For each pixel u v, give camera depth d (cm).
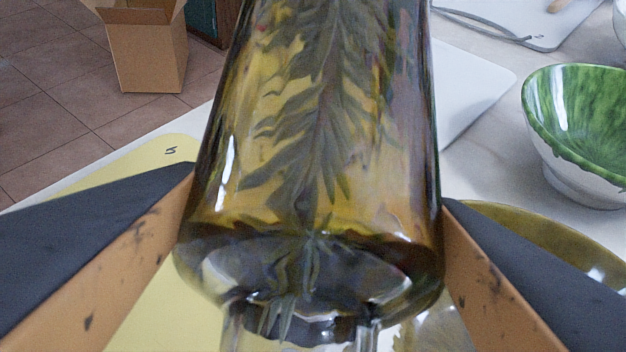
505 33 72.4
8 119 197.4
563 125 51.1
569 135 51.1
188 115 53.6
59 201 7.3
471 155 51.4
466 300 8.0
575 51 69.7
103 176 45.4
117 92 215.3
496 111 57.6
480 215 9.7
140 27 192.8
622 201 41.4
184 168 10.2
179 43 214.0
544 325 5.7
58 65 228.4
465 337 33.7
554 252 33.9
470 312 7.8
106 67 229.4
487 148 52.4
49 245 5.8
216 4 224.4
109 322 6.3
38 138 190.0
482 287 7.4
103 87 217.5
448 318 34.6
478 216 9.6
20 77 219.4
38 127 194.8
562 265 7.5
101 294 5.9
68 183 45.1
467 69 62.7
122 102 210.2
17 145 186.4
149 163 47.0
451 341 33.4
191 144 49.4
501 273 7.0
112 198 7.7
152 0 222.6
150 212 7.5
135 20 188.2
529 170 50.2
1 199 166.1
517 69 65.0
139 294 7.4
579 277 7.1
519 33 71.1
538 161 51.3
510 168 50.2
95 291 5.7
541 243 34.2
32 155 182.8
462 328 34.2
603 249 32.0
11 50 235.6
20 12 264.1
